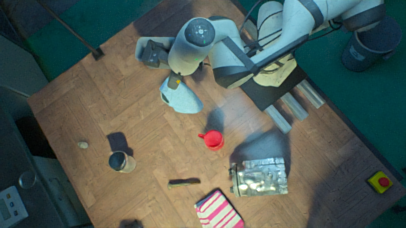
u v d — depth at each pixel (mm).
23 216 1316
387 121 2099
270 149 1268
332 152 1230
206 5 1505
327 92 2213
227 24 660
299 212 1186
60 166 1688
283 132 1265
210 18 667
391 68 2196
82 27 2677
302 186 1211
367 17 678
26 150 1445
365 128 2107
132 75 1455
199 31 598
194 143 1321
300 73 1292
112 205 1297
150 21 1525
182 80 1411
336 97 2194
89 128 1411
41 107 1477
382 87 2168
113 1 2707
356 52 1977
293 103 1274
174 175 1295
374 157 1203
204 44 599
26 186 1378
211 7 1497
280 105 1314
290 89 1279
